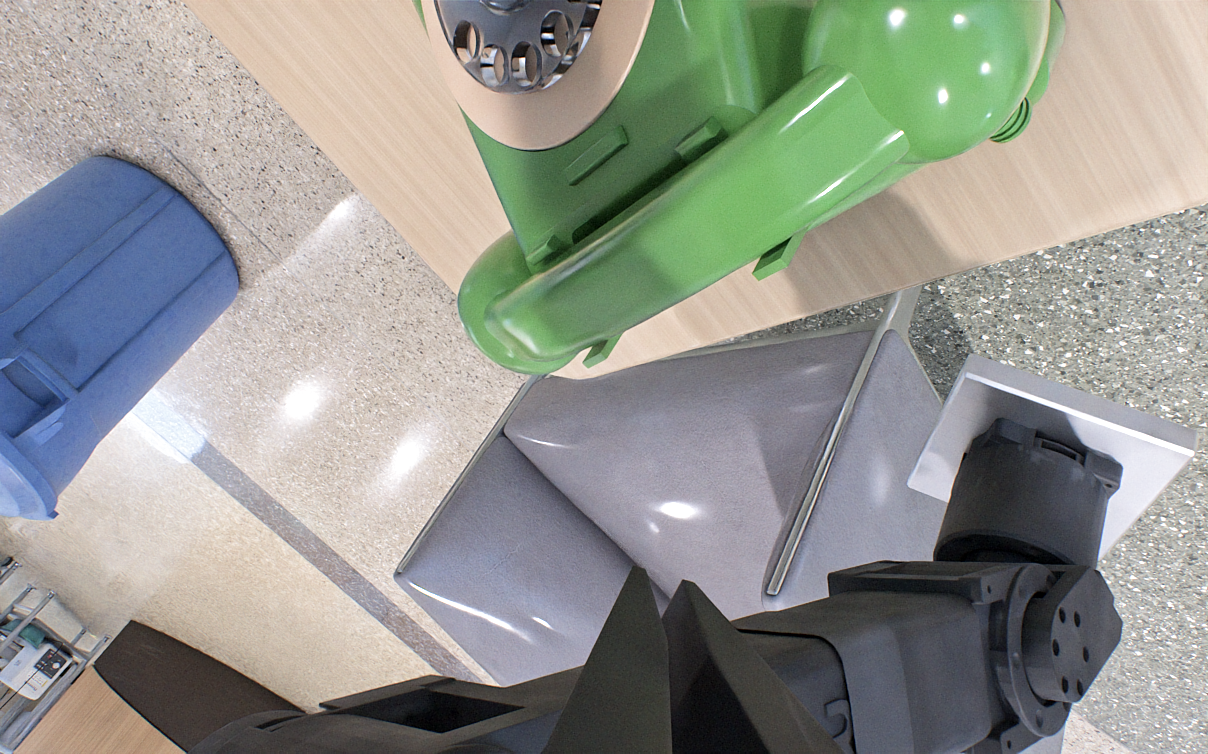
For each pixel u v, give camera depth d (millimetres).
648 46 267
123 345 2210
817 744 84
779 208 241
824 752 83
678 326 506
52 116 2372
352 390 2693
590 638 1529
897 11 210
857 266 424
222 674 6120
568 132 298
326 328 2509
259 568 4330
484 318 355
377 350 2471
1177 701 2003
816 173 233
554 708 195
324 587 4099
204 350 2945
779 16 255
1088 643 361
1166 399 1485
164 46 1981
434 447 2714
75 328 2124
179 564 4906
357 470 3071
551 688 238
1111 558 1789
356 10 451
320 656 4953
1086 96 329
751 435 1261
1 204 2849
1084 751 2297
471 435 2566
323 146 534
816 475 1081
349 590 3976
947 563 378
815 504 1055
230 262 2429
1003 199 369
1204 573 1711
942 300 1541
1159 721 2079
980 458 428
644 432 1389
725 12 249
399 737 183
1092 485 410
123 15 1970
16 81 2331
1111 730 2185
